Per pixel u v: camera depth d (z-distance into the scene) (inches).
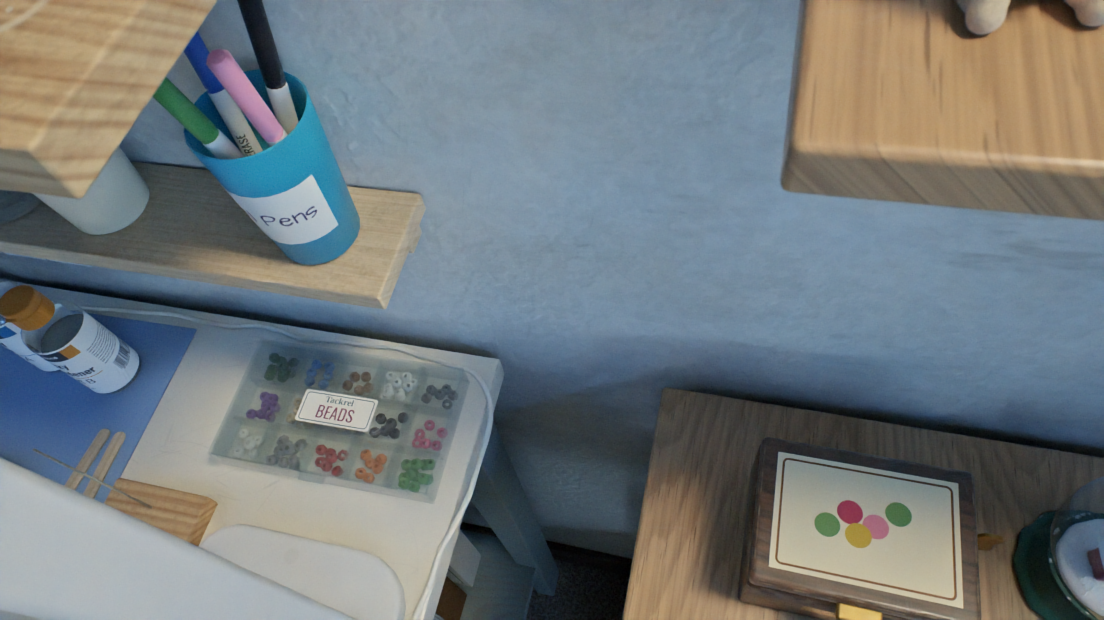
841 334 18.32
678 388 23.16
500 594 40.08
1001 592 18.02
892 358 18.72
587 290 19.37
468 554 38.66
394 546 20.46
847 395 20.95
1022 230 13.86
